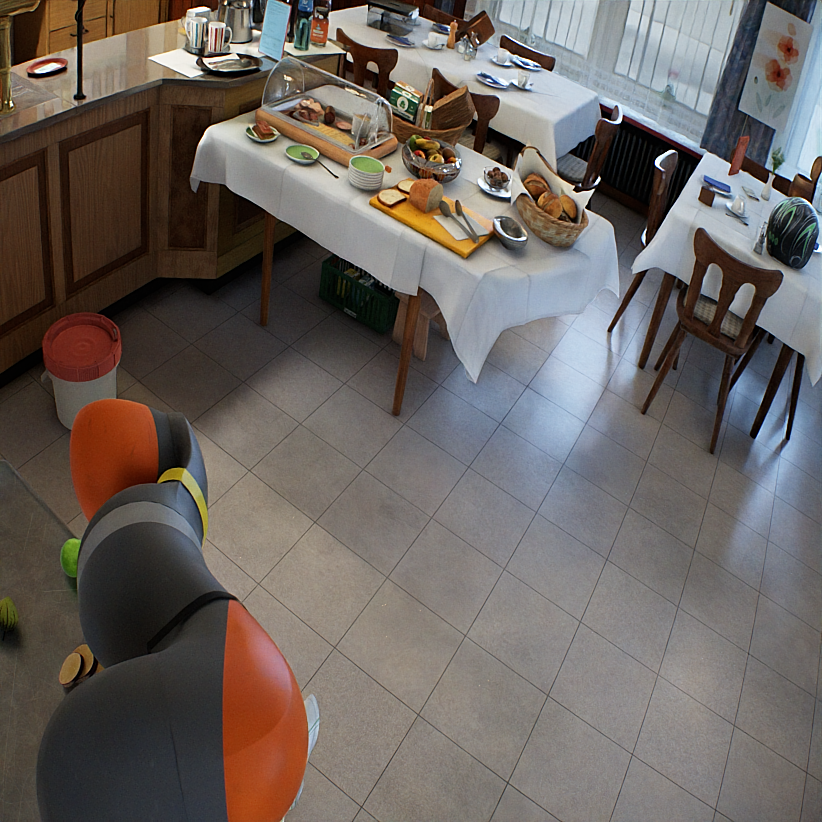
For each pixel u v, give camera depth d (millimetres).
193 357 3189
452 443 3141
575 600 2655
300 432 2995
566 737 2240
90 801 448
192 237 3335
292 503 2715
